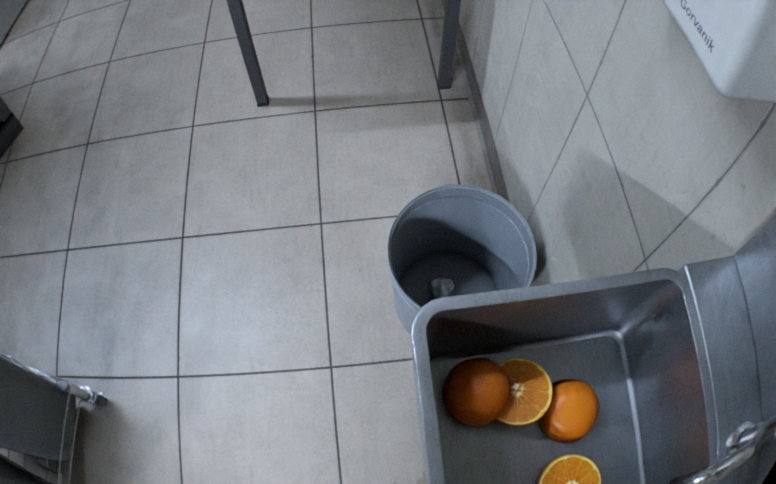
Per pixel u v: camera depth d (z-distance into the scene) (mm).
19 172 1557
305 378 1253
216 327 1313
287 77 1680
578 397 495
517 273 1163
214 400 1228
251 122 1600
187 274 1379
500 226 1179
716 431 368
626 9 614
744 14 256
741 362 394
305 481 1141
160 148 1568
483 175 1497
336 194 1478
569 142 906
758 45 263
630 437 501
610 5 657
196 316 1326
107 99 1677
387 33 1763
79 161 1561
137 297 1350
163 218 1457
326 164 1523
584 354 546
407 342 1289
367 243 1410
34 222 1464
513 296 435
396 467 1154
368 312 1325
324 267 1382
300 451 1174
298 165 1524
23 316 1322
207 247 1413
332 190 1484
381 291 1349
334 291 1352
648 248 660
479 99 1531
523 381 505
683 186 555
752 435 323
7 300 1344
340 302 1338
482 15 1357
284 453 1171
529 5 990
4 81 1787
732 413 373
